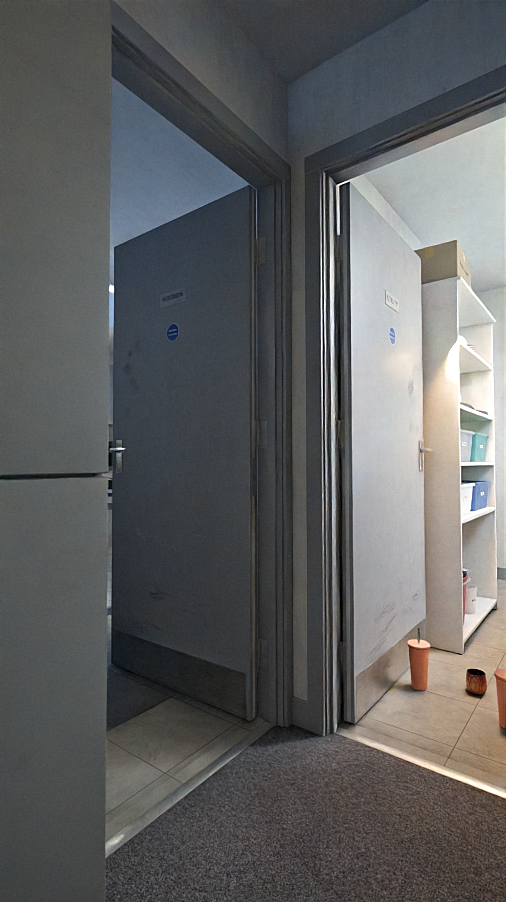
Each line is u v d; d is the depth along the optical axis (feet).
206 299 6.132
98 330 2.444
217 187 8.019
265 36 5.191
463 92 4.520
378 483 6.182
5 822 2.020
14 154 2.113
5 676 2.033
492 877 3.468
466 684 6.282
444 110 4.625
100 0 2.497
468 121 4.655
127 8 3.870
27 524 2.124
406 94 4.913
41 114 2.219
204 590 6.027
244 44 5.144
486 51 4.450
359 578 5.653
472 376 10.194
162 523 6.541
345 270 5.679
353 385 5.635
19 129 2.133
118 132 6.686
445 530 7.698
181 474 6.335
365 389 5.913
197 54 4.535
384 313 6.479
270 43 5.277
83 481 2.355
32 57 2.190
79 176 2.374
